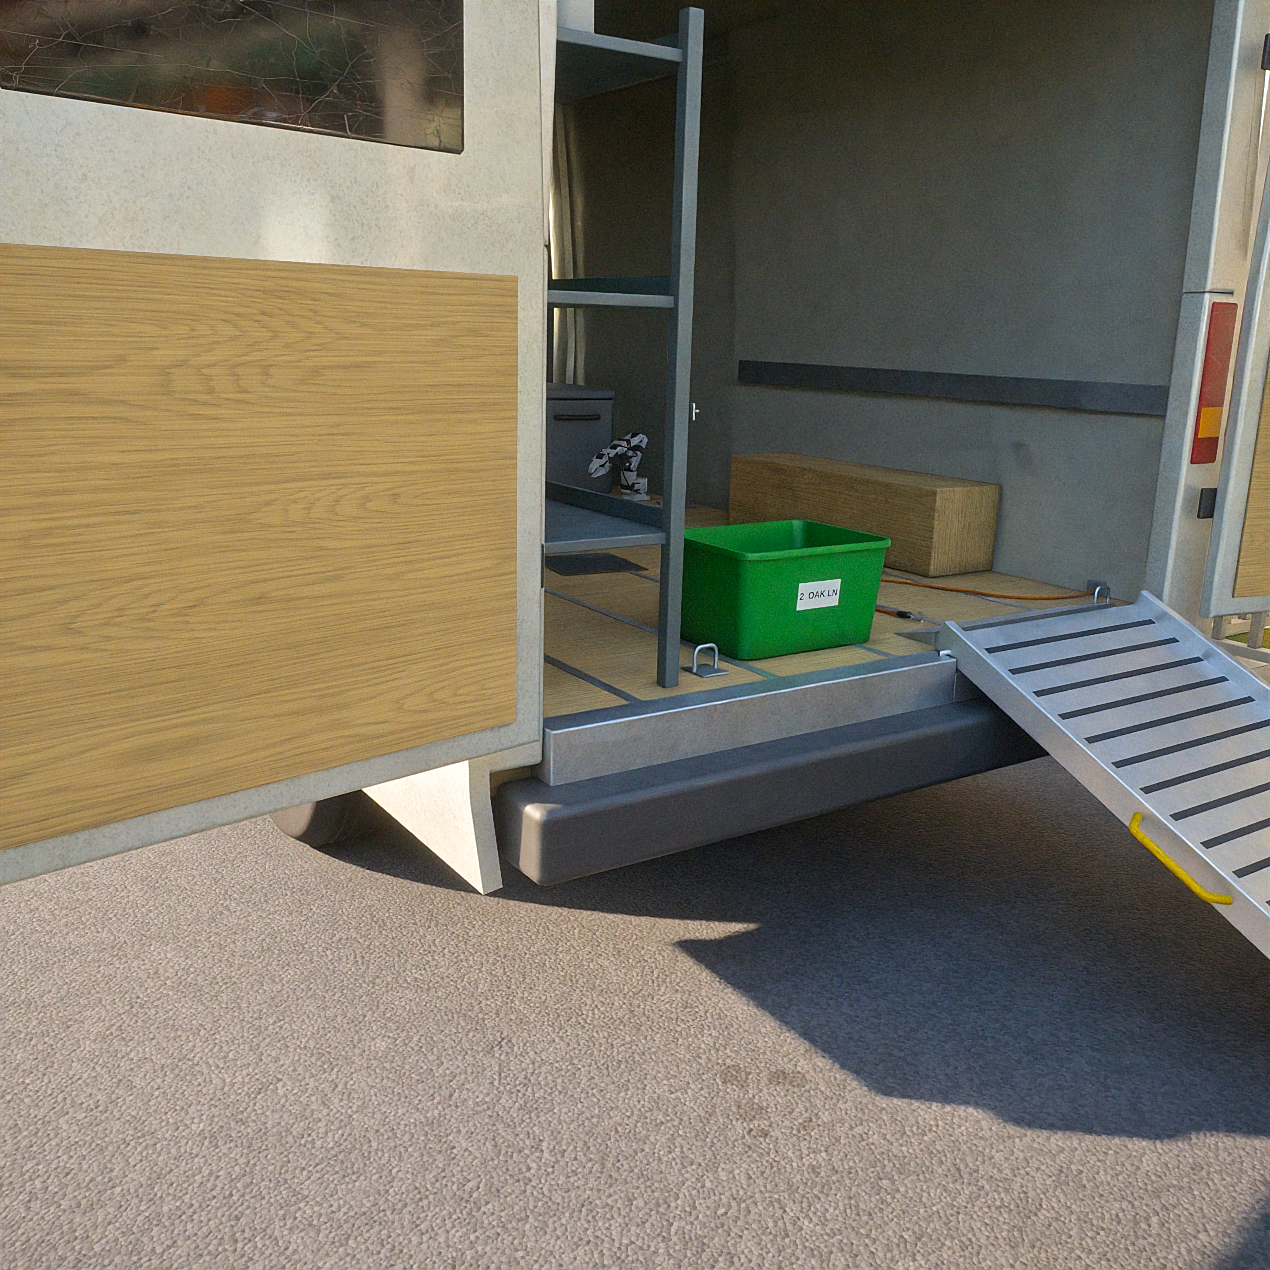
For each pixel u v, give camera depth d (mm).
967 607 2895
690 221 1989
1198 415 2731
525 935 2422
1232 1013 2215
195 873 2648
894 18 3355
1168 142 2779
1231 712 2531
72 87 1212
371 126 1443
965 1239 1641
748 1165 1774
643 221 4608
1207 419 2745
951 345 3405
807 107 3707
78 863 1374
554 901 2569
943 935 2472
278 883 2613
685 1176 1747
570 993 2217
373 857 2753
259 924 2435
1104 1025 2164
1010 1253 1618
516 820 1898
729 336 4289
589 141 4799
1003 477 3306
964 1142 1838
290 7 1348
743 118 3957
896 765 2256
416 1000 2179
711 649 2440
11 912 2453
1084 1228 1668
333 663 1544
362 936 2399
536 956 2343
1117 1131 1875
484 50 1531
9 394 1222
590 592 2937
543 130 1710
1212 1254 1627
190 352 1340
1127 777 2231
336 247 1444
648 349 4713
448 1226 1637
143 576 1353
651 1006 2182
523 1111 1880
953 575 3279
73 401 1265
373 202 1466
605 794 1912
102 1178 1708
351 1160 1759
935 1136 1850
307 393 1447
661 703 2078
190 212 1318
